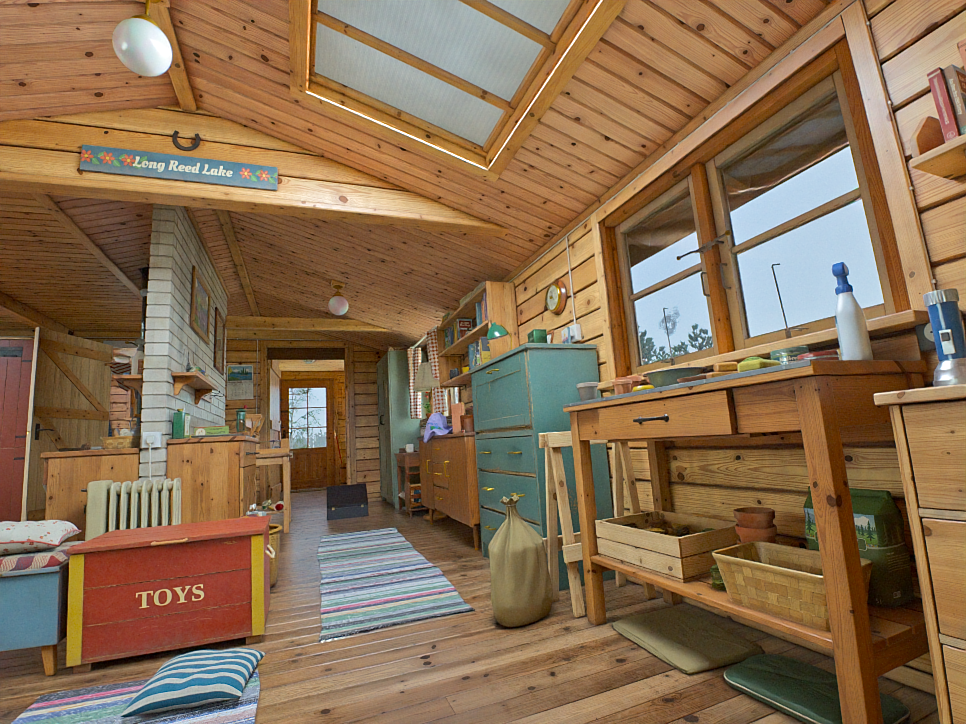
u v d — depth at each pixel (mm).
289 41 1749
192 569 1637
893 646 902
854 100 1228
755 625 1504
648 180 1979
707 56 1495
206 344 3713
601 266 2299
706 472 1717
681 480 1833
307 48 1779
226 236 3548
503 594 1679
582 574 2102
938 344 793
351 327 5076
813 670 1169
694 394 1275
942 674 744
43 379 4222
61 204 2576
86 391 4688
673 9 1376
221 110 2229
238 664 1329
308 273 4076
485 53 1737
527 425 2199
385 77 1939
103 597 1529
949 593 739
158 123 2154
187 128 2199
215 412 4079
